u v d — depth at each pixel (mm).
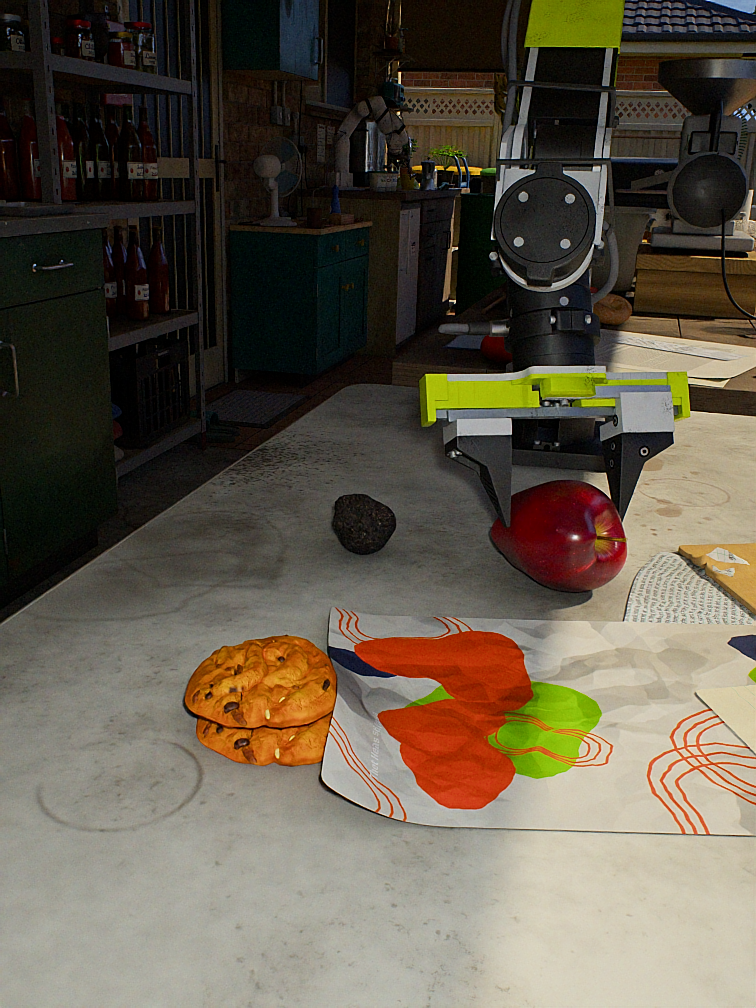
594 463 945
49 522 2385
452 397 656
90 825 422
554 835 425
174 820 427
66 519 2457
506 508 657
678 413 686
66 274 2338
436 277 6460
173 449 3694
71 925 367
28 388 2241
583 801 447
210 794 445
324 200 5416
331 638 574
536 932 371
